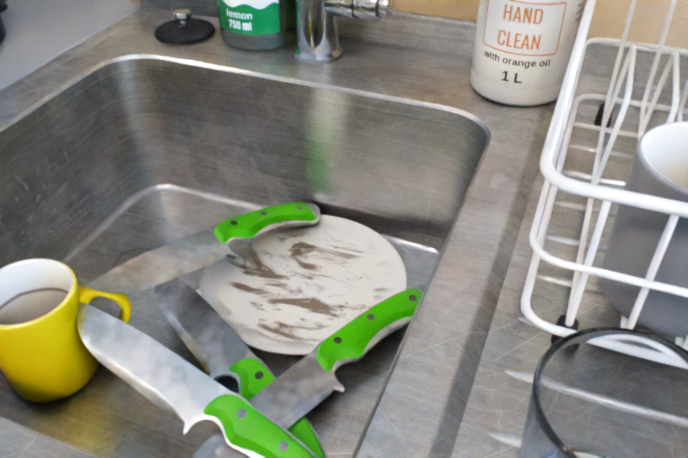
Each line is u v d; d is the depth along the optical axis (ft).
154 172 2.605
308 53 2.280
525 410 1.207
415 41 2.364
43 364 1.742
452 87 2.151
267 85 2.244
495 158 1.822
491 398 1.228
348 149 2.260
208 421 1.797
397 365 1.263
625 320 1.265
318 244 2.332
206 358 1.887
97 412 1.820
